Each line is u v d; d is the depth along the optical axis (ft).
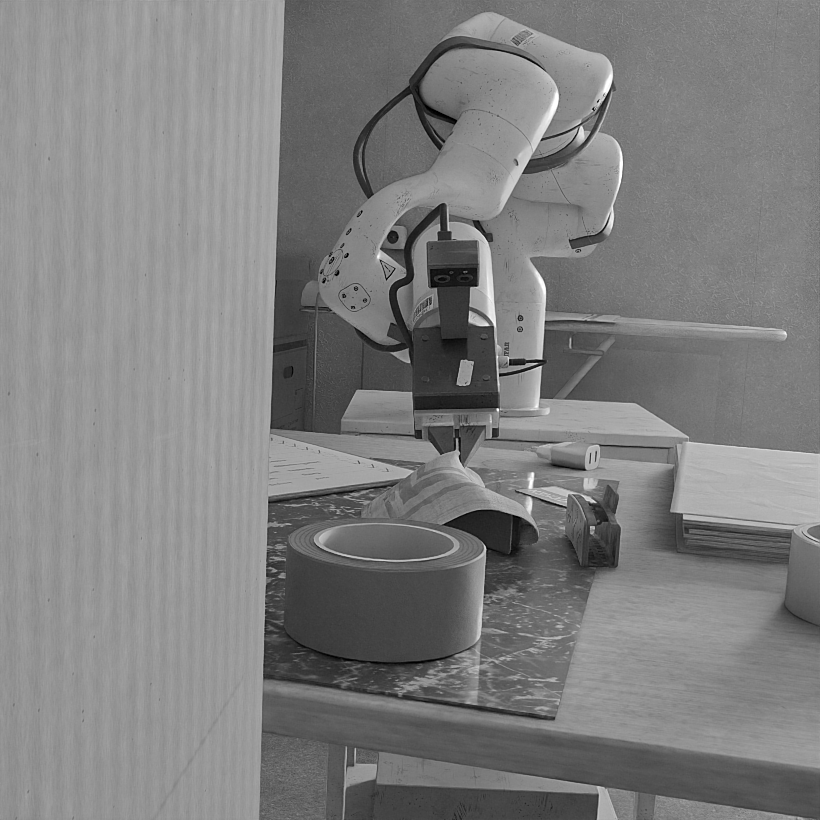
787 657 1.912
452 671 1.753
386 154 9.953
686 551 2.614
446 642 1.805
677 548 2.619
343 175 10.079
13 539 0.634
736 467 3.347
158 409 0.806
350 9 9.867
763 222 9.214
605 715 1.622
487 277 3.140
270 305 1.014
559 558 2.487
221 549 0.942
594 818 4.788
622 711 1.640
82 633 0.721
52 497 0.672
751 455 3.597
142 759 0.821
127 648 0.785
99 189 0.699
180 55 0.795
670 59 9.234
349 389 10.328
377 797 4.780
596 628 2.024
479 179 3.363
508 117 3.402
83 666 0.726
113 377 0.736
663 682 1.767
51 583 0.679
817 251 9.135
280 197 10.259
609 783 1.543
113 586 0.759
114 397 0.740
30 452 0.645
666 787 1.523
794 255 9.185
